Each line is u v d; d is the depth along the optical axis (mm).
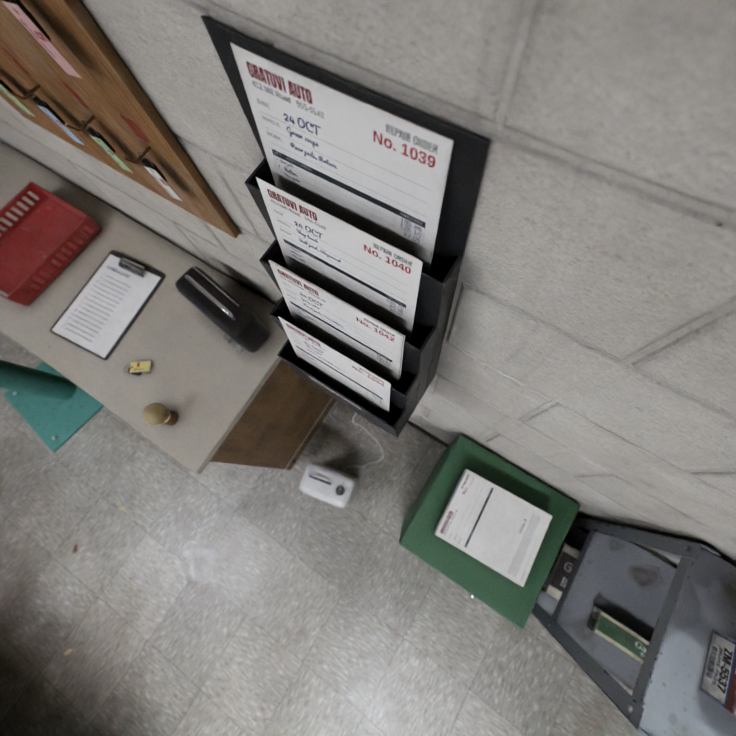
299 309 607
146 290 1206
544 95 226
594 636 1111
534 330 455
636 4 176
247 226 714
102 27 431
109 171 943
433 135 287
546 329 440
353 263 455
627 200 251
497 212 325
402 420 726
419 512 1198
